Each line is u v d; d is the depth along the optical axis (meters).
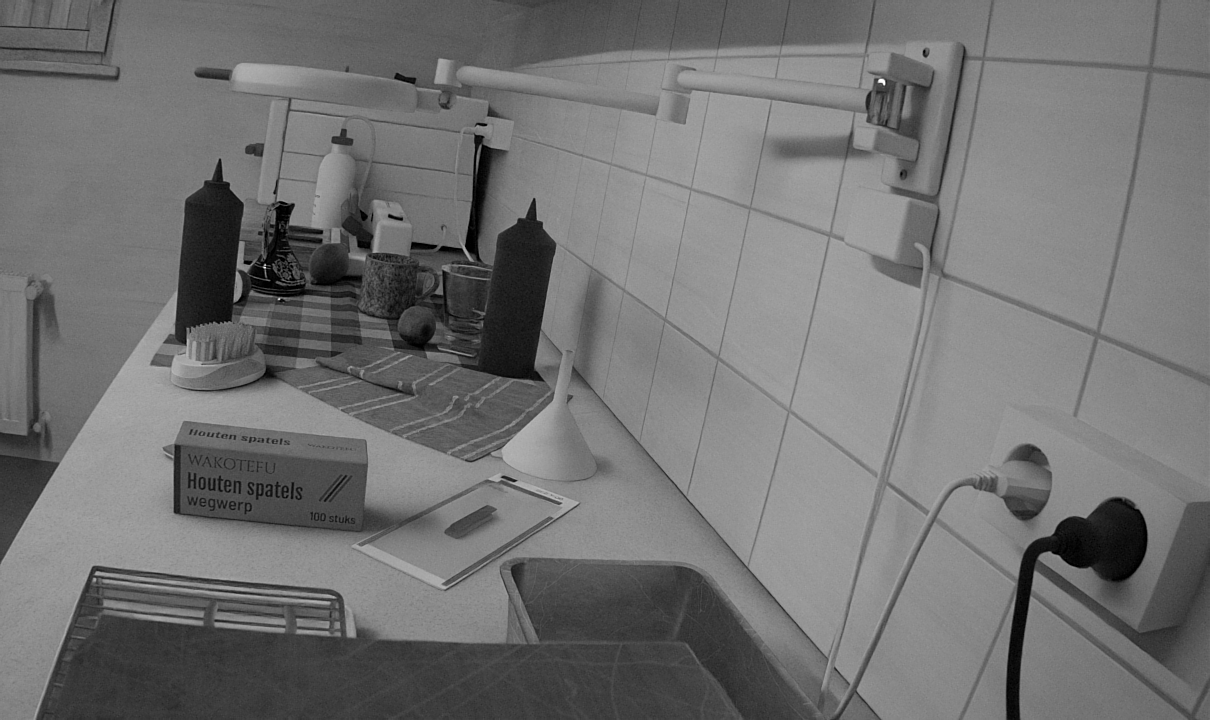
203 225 1.041
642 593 0.619
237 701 0.186
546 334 1.489
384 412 0.992
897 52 0.631
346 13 2.395
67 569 0.546
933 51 0.570
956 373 0.549
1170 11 0.381
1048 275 0.475
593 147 1.347
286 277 1.412
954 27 0.566
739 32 0.898
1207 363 0.360
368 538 0.703
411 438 0.933
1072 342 0.453
